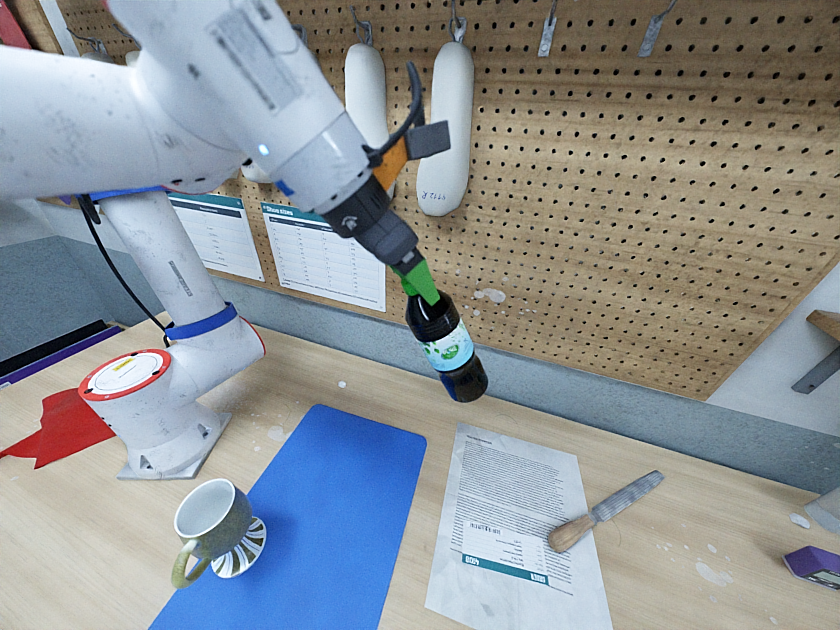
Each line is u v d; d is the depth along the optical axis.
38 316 1.126
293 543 0.445
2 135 0.136
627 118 0.378
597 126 0.393
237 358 0.564
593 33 0.349
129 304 1.223
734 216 0.392
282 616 0.377
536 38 0.369
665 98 0.357
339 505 0.495
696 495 0.547
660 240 0.436
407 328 0.738
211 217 0.741
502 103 0.416
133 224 0.440
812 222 0.368
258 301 0.895
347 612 0.384
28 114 0.141
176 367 0.486
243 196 0.672
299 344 0.861
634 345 0.535
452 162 0.440
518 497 0.526
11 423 0.587
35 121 0.143
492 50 0.389
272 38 0.149
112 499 0.483
